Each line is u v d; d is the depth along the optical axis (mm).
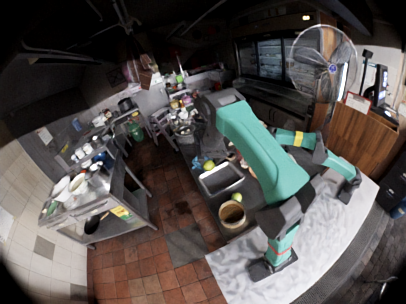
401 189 460
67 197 823
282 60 1637
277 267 270
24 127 745
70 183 881
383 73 362
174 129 1416
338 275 551
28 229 484
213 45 3559
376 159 522
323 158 441
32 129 884
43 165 992
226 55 3717
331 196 487
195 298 787
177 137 1293
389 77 857
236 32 2052
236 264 410
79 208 759
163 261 1111
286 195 149
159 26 2278
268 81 2146
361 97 585
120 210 1181
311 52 768
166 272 1015
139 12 1260
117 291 818
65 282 531
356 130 647
